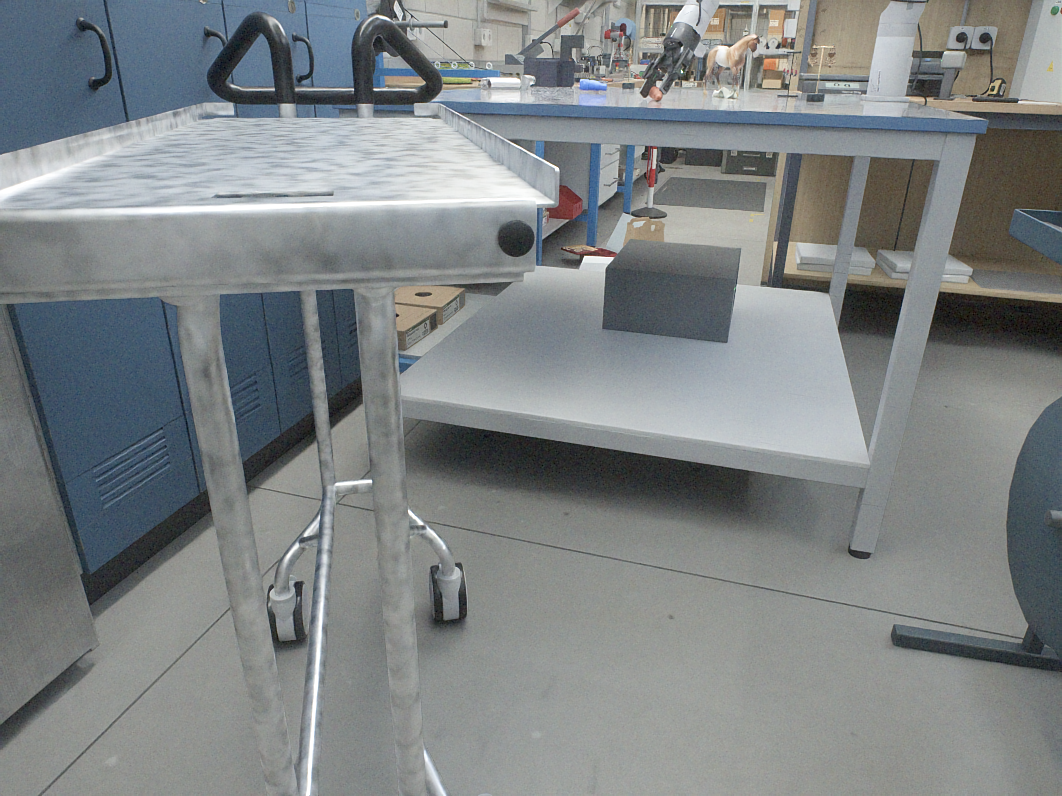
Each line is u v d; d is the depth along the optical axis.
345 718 1.190
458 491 1.830
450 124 0.960
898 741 1.165
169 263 0.381
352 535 1.652
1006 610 1.454
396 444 0.519
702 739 1.164
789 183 2.680
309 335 1.208
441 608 1.351
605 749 1.145
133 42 1.282
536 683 1.265
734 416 1.709
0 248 0.361
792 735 1.174
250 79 1.583
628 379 1.901
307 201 0.392
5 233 0.359
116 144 0.659
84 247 0.369
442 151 0.682
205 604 1.434
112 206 0.371
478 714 1.203
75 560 1.210
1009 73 2.954
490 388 1.834
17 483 1.086
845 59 3.107
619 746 1.150
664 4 7.434
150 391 1.431
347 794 1.066
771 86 7.430
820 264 2.892
